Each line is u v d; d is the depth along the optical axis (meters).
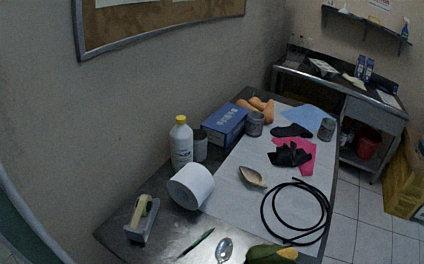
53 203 0.438
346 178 1.822
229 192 0.729
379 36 1.474
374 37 1.512
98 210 0.600
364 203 1.571
